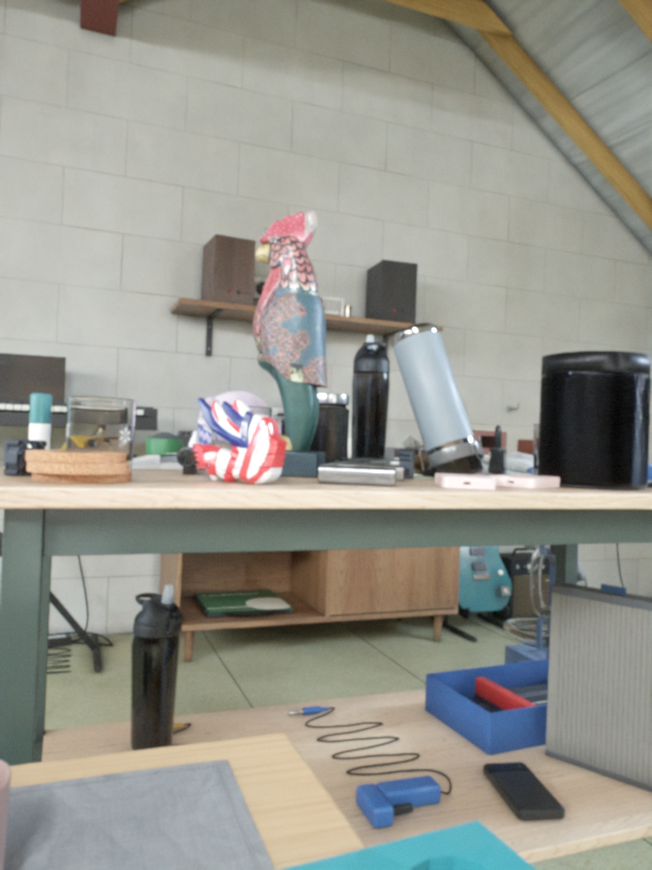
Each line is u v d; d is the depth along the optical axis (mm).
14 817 507
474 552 2936
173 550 696
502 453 1148
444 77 3174
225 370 2809
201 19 2765
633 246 3592
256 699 2048
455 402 1059
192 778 574
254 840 490
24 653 639
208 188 2779
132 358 2675
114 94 2645
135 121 2674
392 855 286
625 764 1047
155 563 2712
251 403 1075
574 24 2804
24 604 639
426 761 1093
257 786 567
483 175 3254
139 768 590
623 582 3581
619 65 2837
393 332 2965
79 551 663
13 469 739
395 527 787
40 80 2550
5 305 2511
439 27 3163
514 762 1067
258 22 2851
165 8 2713
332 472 815
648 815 957
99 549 670
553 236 3405
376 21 3047
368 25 3033
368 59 3034
